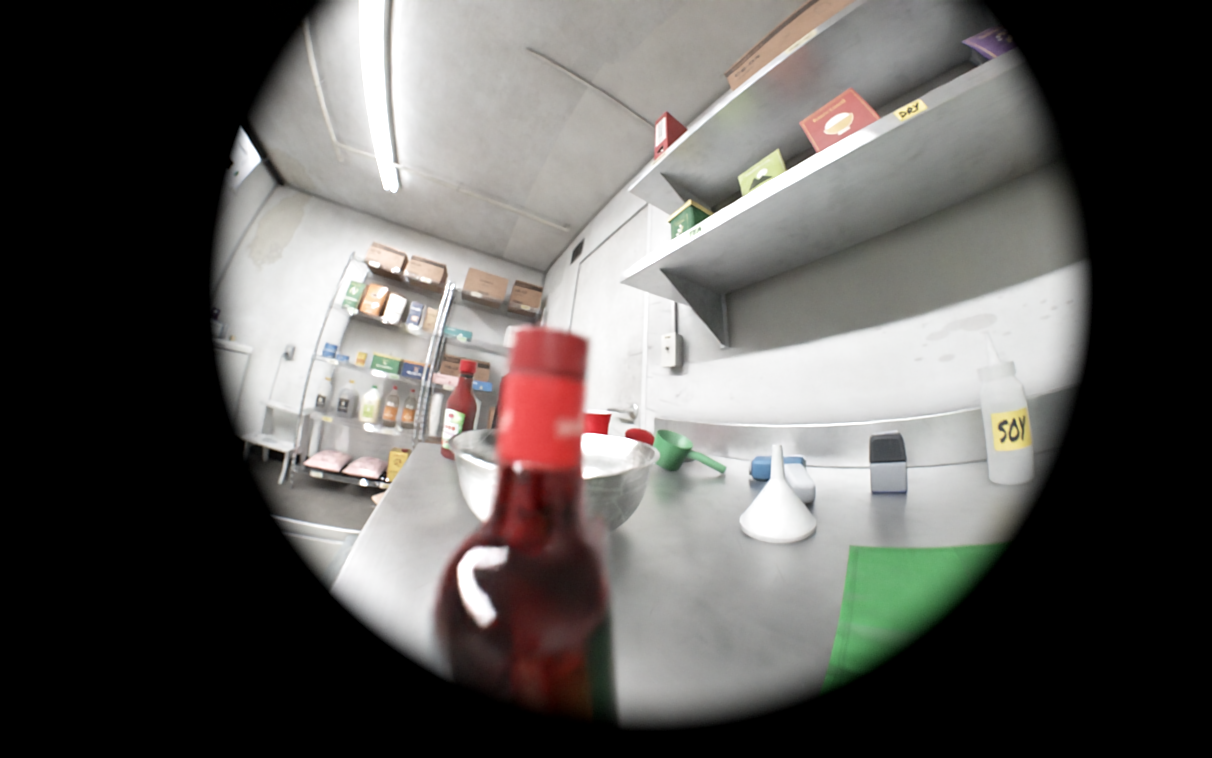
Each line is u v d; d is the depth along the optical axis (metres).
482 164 1.448
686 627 0.090
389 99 0.883
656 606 0.110
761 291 0.668
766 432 0.512
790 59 0.417
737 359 0.669
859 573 0.105
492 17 0.680
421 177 1.387
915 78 0.362
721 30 0.785
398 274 1.631
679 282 0.662
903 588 0.074
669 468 0.463
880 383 0.380
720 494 0.329
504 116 1.152
